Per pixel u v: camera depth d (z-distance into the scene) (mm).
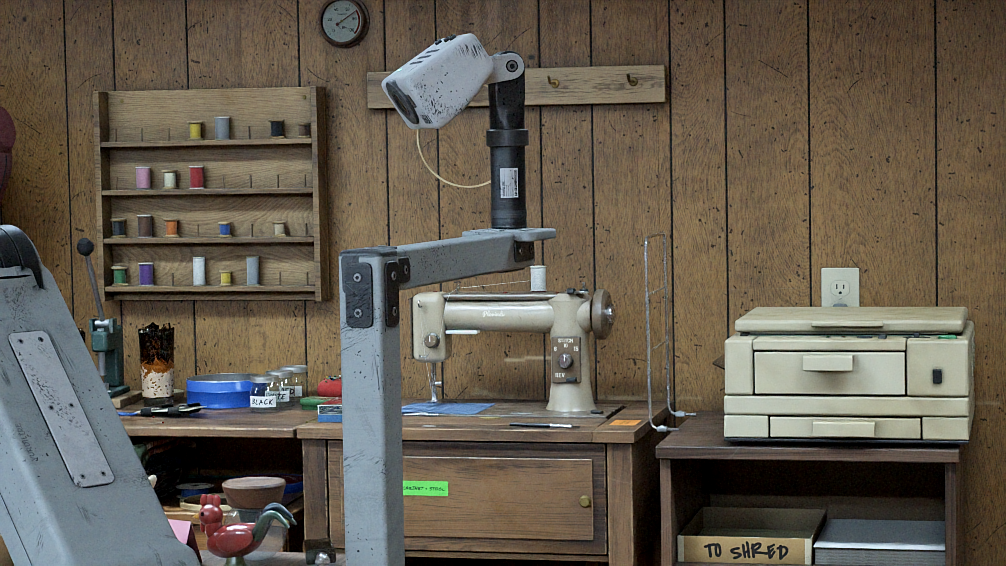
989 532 4148
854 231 4167
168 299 4469
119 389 4354
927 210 4134
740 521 4110
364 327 1514
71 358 1442
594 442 3826
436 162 4340
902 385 3679
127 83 4473
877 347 3684
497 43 4297
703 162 4222
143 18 4456
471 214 4331
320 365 4421
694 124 4221
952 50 4105
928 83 4119
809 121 4174
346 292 1516
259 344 4447
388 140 4359
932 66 4115
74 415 1411
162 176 4454
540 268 4114
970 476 4149
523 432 3852
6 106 4535
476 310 4114
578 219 4284
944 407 3666
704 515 4124
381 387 1515
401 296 4374
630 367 4280
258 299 4426
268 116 4396
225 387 4248
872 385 3690
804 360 3686
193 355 4480
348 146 4378
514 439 3856
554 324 4080
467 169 4327
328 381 4292
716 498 4237
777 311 3970
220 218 4433
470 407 4148
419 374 4376
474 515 3891
